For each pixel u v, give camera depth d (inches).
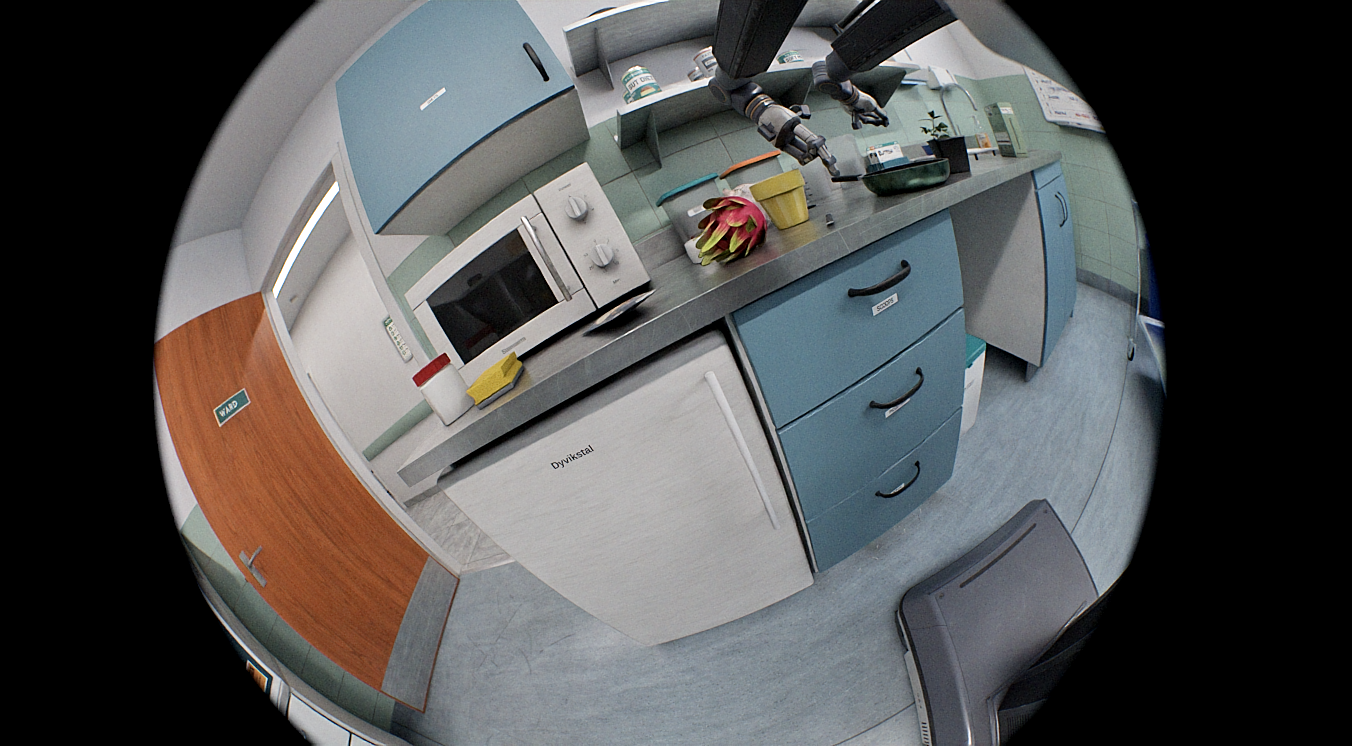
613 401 16.66
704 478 19.26
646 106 21.50
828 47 25.39
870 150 28.93
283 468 24.66
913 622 13.93
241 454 15.23
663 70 27.27
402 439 99.80
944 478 24.09
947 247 14.84
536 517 19.14
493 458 17.15
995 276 27.97
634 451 17.93
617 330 15.67
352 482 40.65
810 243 13.43
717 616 27.15
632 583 22.89
